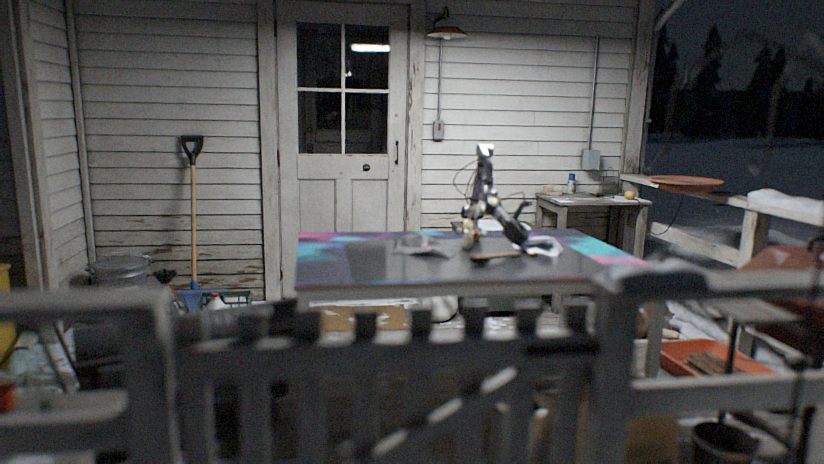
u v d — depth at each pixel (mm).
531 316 1557
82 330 2276
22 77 3041
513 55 4092
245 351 1414
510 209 4319
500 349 1520
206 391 1459
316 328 1470
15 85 3010
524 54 4103
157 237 3968
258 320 1443
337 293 2185
